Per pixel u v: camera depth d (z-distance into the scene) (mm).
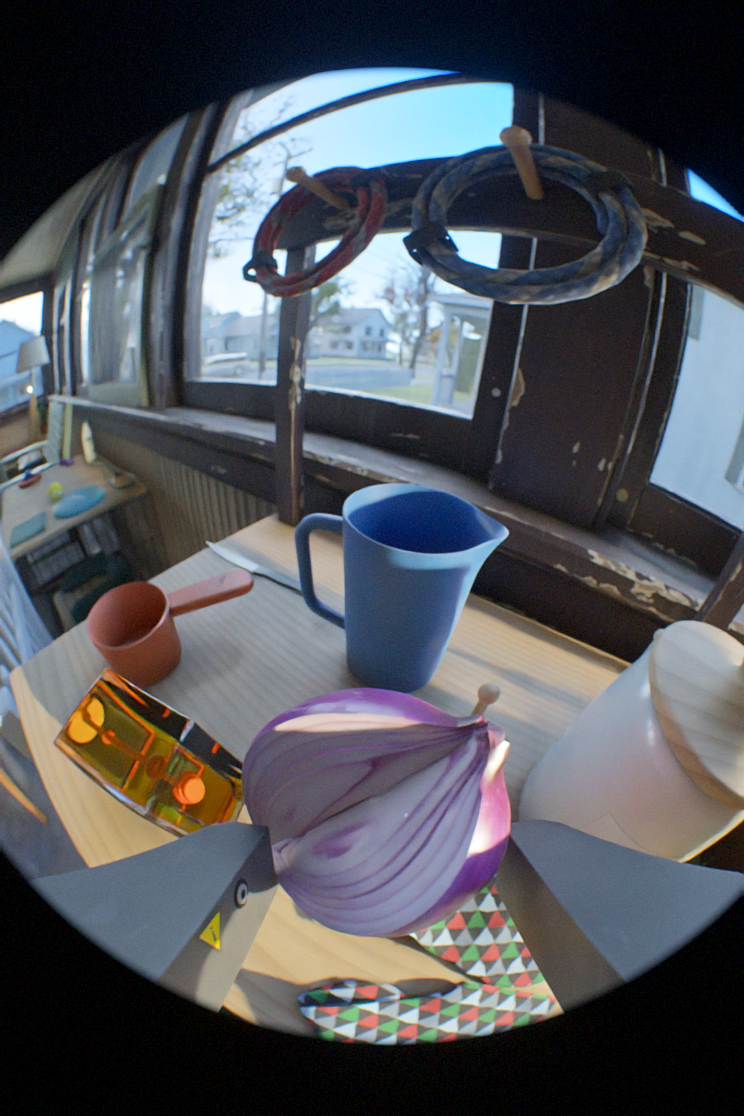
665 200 82
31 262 925
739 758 68
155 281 566
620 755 114
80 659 235
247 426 578
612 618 372
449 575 201
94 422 1208
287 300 317
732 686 93
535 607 429
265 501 639
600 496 341
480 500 389
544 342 297
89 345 965
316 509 568
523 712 270
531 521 361
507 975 78
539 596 419
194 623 310
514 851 59
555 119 103
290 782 69
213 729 223
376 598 216
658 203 88
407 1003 64
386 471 430
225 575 295
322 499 550
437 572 197
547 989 61
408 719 68
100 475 974
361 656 261
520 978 74
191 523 920
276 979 72
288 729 68
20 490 838
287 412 394
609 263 119
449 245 169
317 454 466
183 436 673
